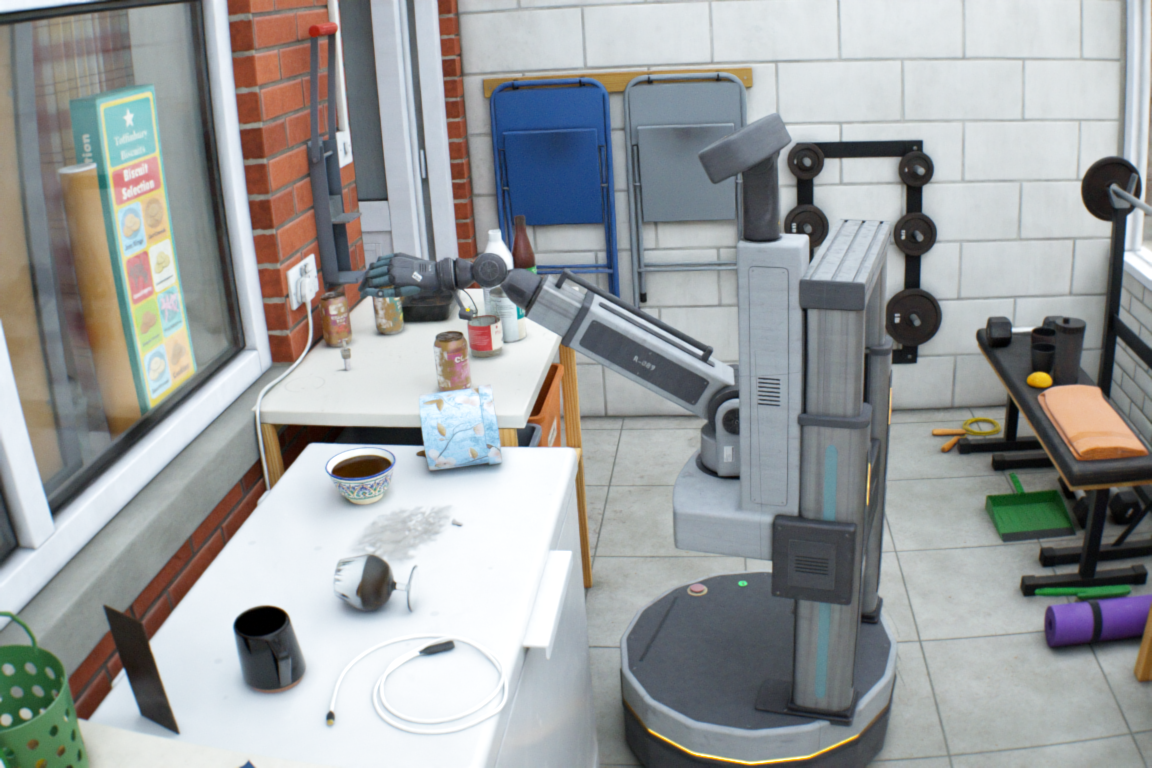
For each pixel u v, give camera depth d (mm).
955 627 2482
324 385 2008
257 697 1129
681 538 1858
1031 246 3612
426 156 3650
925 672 2317
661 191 3634
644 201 3655
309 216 2237
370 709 1117
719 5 3491
